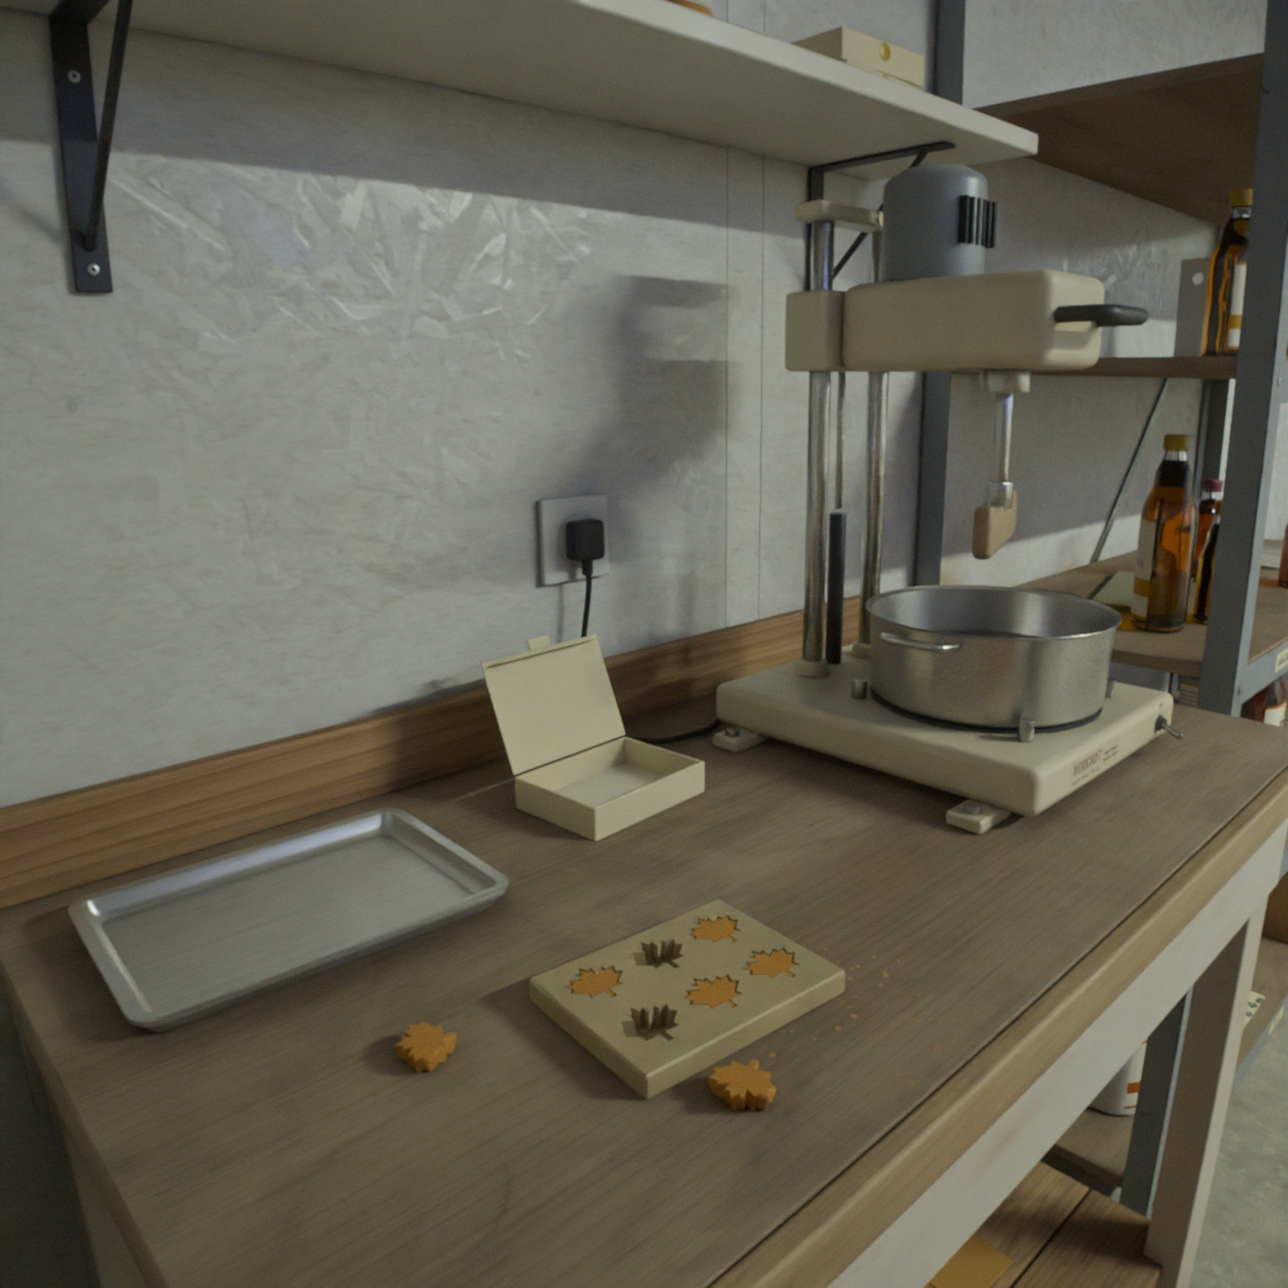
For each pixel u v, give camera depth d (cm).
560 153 91.0
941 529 139.4
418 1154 45.7
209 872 71.0
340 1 62.3
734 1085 48.7
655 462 105.9
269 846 73.8
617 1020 53.2
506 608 96.0
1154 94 111.2
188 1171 44.5
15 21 60.6
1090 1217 119.7
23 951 62.6
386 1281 38.8
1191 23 181.3
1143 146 136.3
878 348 90.8
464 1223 41.7
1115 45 161.4
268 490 78.1
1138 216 177.5
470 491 90.9
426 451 87.1
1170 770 90.1
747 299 111.2
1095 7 154.7
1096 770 84.7
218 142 70.7
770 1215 42.0
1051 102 117.6
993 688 84.4
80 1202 70.2
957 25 123.8
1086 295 82.6
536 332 92.7
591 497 99.5
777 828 80.0
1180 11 177.2
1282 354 106.4
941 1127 47.4
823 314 92.3
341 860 74.5
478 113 84.5
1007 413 88.3
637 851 76.4
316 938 63.7
